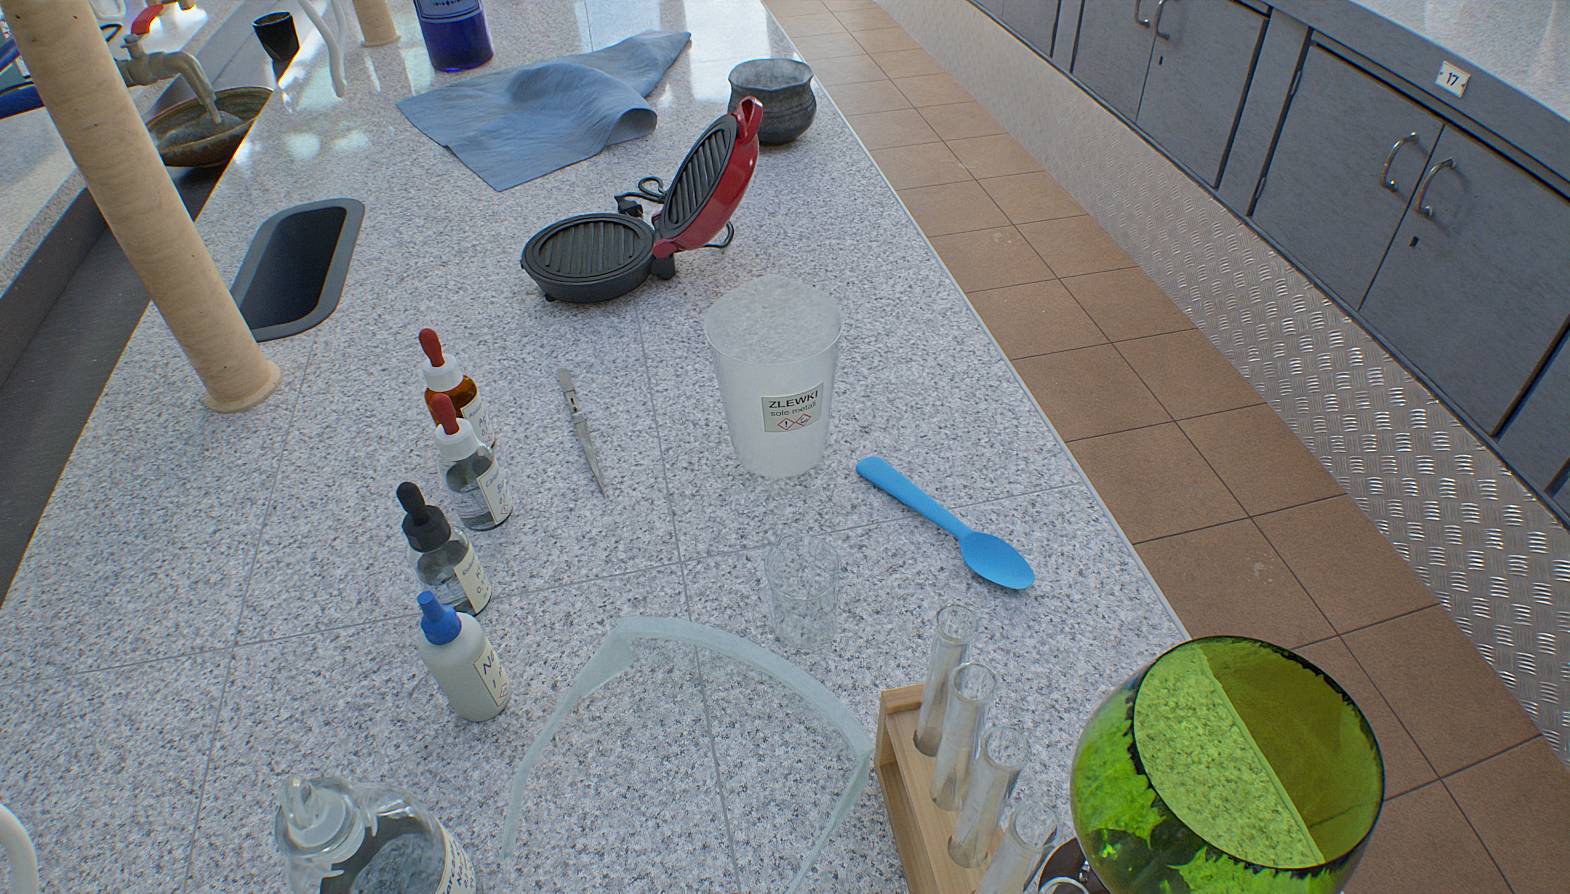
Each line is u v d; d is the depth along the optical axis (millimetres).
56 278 1030
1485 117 1220
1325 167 1619
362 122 1120
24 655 520
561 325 762
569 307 781
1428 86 1313
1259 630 1503
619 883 420
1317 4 1509
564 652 519
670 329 752
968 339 727
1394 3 1422
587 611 540
